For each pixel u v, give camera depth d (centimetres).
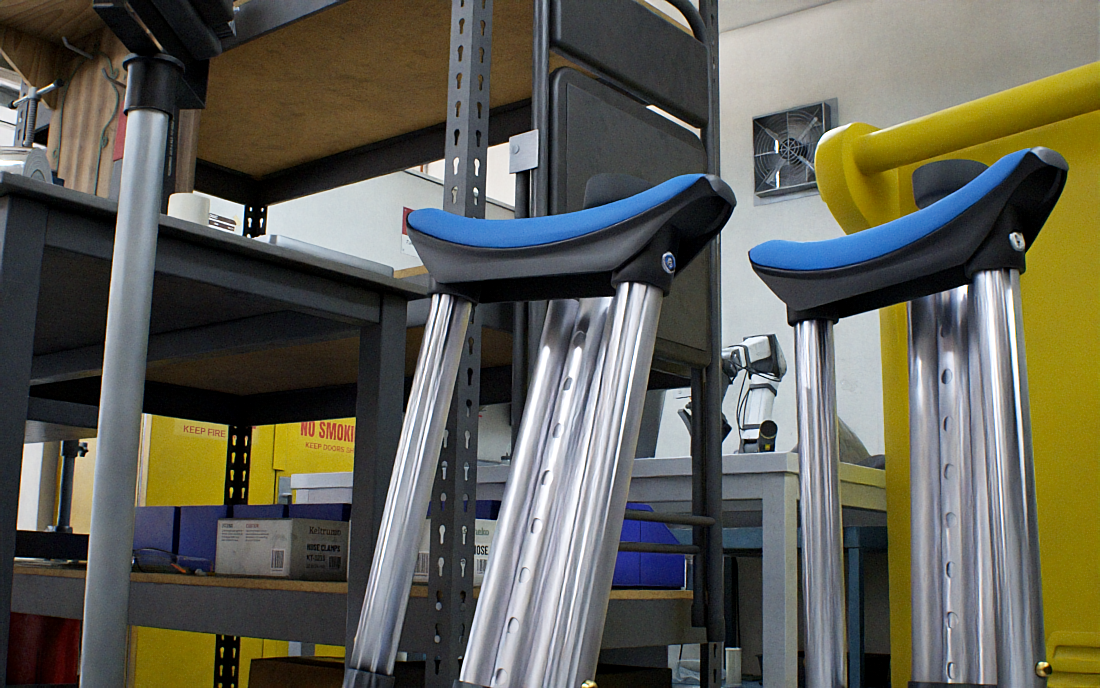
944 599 98.4
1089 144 187.3
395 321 145.6
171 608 179.7
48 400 245.9
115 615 92.6
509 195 577.3
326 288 138.5
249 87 228.5
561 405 101.5
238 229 432.4
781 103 491.4
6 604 104.8
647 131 175.9
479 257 101.6
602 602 86.0
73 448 297.1
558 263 95.8
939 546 100.8
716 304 185.6
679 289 177.3
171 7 101.9
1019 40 431.7
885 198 213.6
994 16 439.2
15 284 108.8
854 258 101.5
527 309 155.1
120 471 94.5
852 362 453.5
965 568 97.6
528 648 95.2
